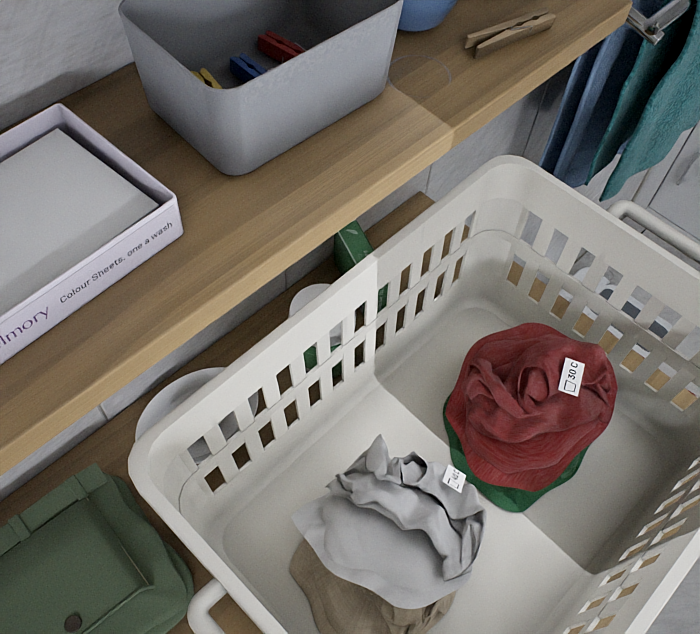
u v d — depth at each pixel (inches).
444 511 23.87
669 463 29.59
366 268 24.71
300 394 26.70
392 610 24.12
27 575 24.33
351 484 23.92
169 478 22.60
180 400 30.21
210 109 15.13
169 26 17.31
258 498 28.14
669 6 28.78
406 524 23.29
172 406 30.04
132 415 29.96
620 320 28.62
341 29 19.04
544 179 27.47
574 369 25.40
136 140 17.60
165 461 22.14
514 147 43.68
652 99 33.27
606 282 76.50
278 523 27.65
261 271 15.86
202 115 15.61
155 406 29.58
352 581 22.90
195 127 16.36
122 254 14.85
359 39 16.34
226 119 15.26
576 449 27.06
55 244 14.78
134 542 25.83
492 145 40.98
